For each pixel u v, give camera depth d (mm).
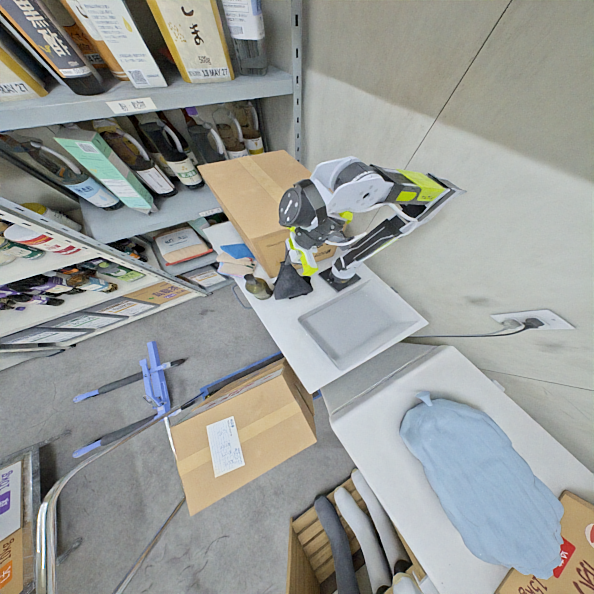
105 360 1256
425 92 329
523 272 370
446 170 373
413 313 621
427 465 365
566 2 195
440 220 444
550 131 249
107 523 895
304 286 538
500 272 404
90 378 1199
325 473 1007
